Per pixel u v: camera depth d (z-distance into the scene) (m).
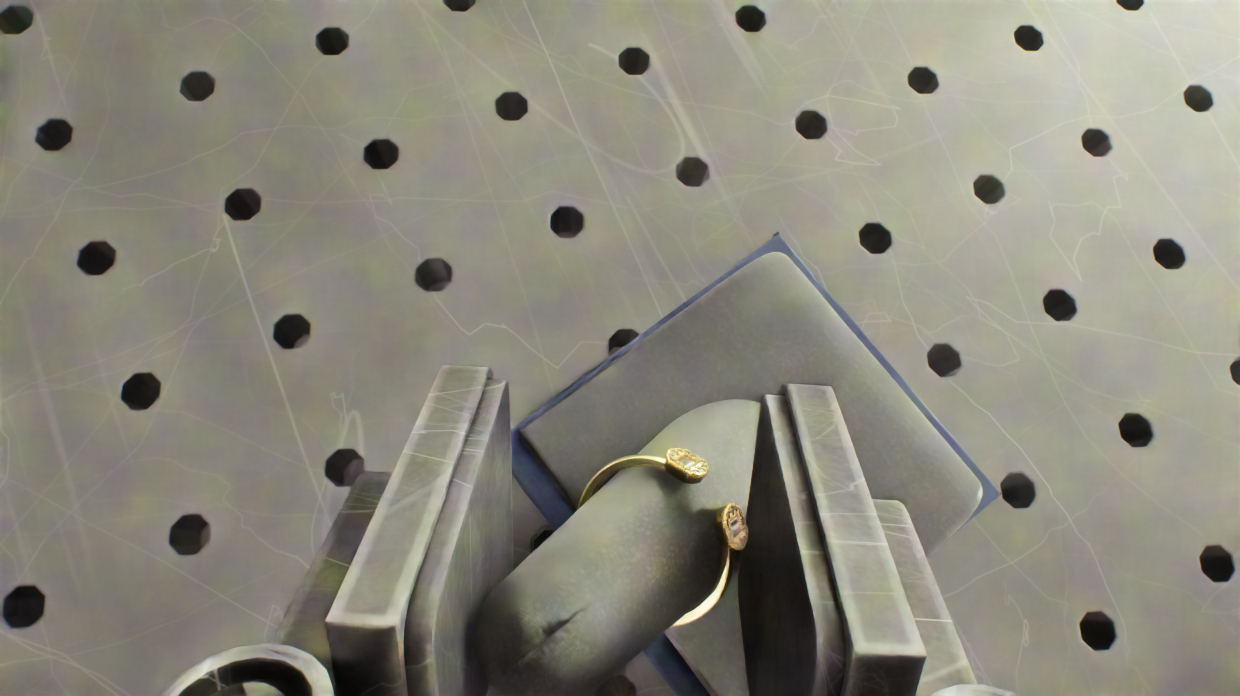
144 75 0.153
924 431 0.132
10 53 0.152
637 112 0.159
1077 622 0.140
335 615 0.061
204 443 0.137
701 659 0.119
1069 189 0.161
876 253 0.163
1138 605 0.141
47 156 0.148
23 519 0.132
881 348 0.150
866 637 0.061
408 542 0.068
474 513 0.078
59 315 0.141
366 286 0.146
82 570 0.130
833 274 0.153
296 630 0.070
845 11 0.168
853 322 0.146
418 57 0.158
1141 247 0.159
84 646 0.128
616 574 0.082
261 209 0.148
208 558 0.132
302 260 0.146
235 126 0.152
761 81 0.163
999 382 0.150
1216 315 0.157
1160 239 0.160
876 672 0.061
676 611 0.091
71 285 0.142
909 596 0.076
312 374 0.141
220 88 0.154
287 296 0.144
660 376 0.129
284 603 0.131
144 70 0.153
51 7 0.155
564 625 0.076
